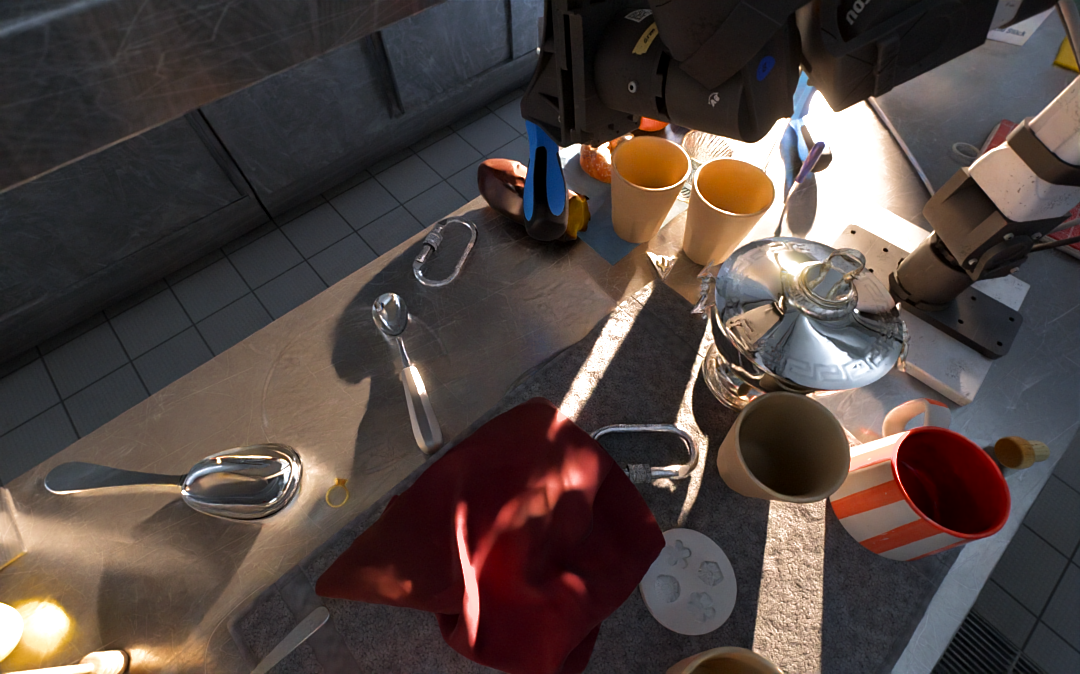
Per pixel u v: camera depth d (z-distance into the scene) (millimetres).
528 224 374
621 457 461
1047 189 372
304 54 190
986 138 692
